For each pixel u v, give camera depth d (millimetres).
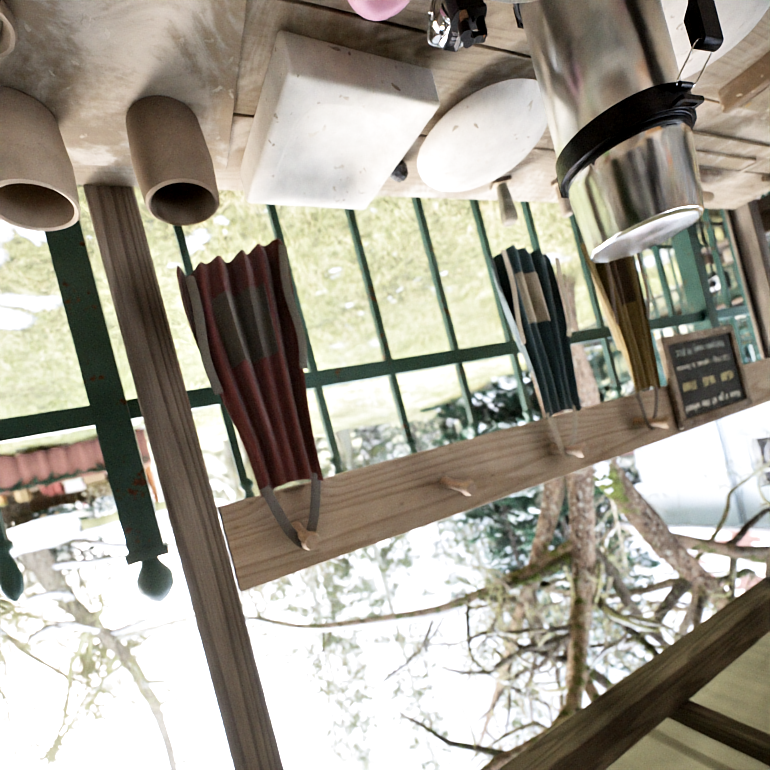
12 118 378
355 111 501
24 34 349
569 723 826
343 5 400
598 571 4368
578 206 394
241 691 547
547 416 763
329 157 565
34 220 440
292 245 2394
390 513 660
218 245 2094
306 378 798
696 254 1370
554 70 377
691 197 344
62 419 634
